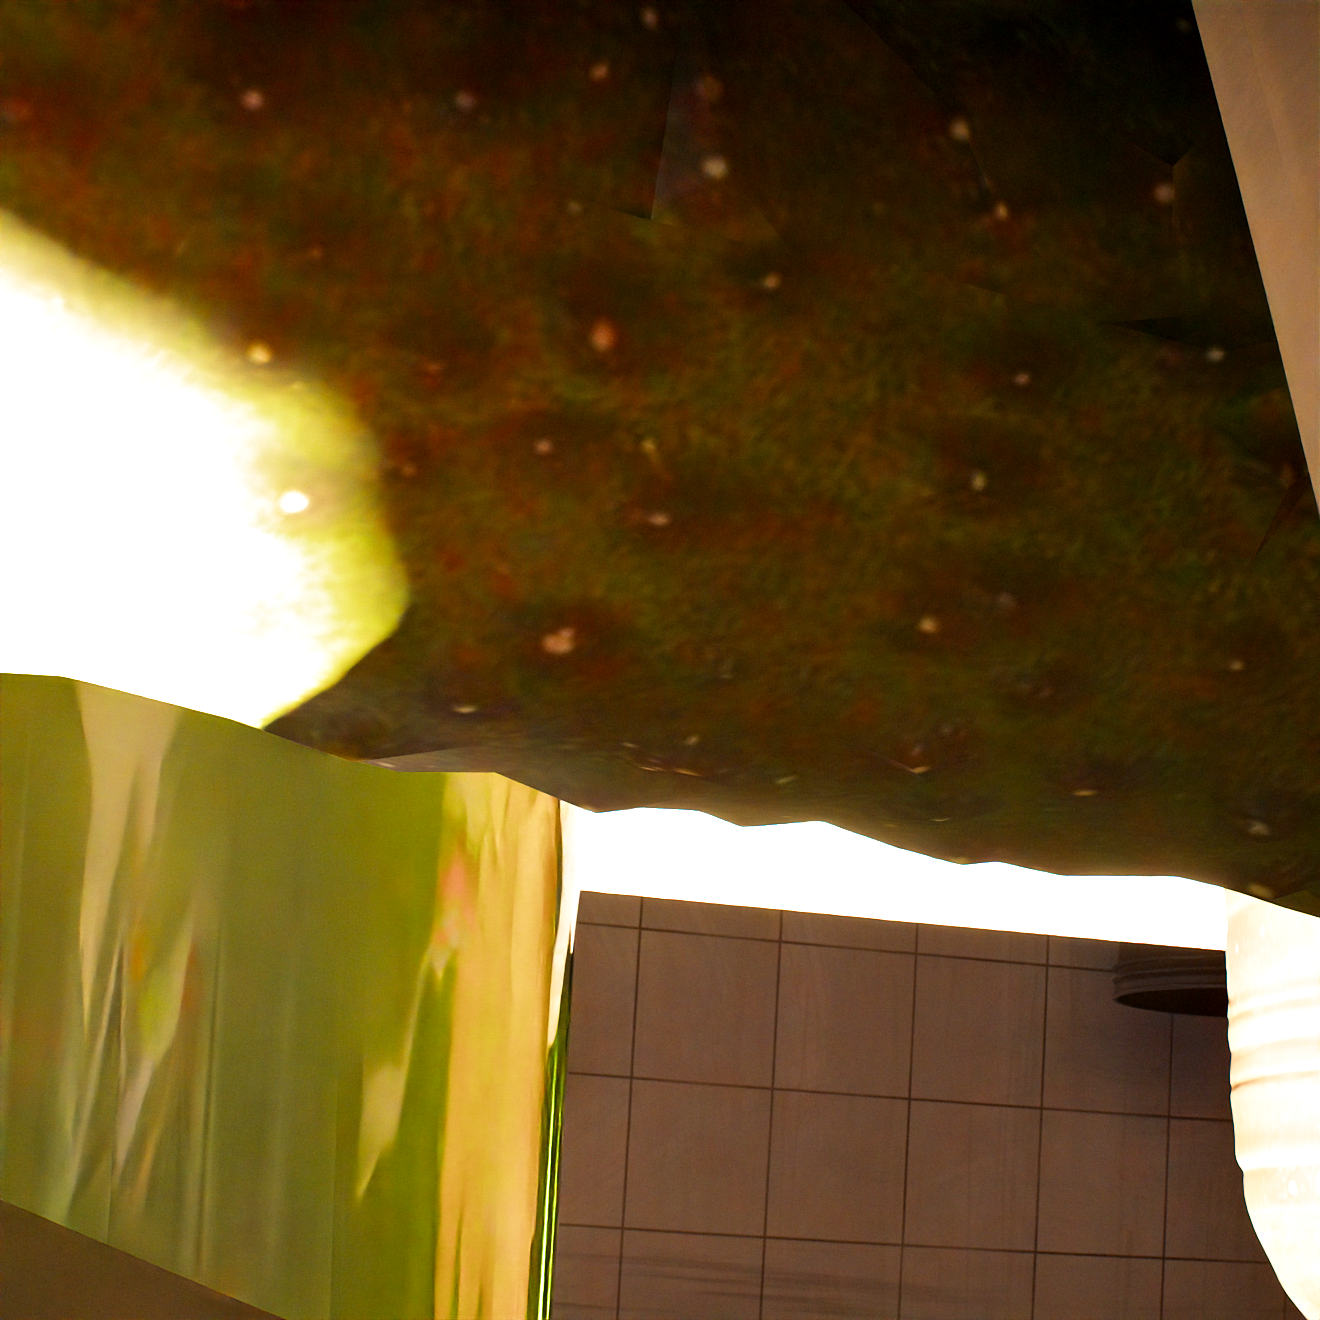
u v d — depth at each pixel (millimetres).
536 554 114
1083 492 121
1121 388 119
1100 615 124
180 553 110
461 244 107
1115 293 118
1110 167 117
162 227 103
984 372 116
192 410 107
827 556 118
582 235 108
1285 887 141
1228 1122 3133
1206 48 70
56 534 109
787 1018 3012
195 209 103
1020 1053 3079
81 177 102
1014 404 117
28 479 107
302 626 114
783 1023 3010
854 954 3046
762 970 3014
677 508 114
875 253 113
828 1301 2968
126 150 102
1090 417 119
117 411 107
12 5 99
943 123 113
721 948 3006
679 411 113
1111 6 118
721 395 113
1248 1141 320
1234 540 124
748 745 125
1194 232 119
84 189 102
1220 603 125
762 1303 2948
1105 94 117
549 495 113
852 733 125
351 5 103
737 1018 2997
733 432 114
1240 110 68
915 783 129
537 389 110
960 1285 3012
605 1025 2956
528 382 110
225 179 103
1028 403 117
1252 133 67
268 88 102
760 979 3012
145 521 110
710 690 121
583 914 2971
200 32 101
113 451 107
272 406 108
